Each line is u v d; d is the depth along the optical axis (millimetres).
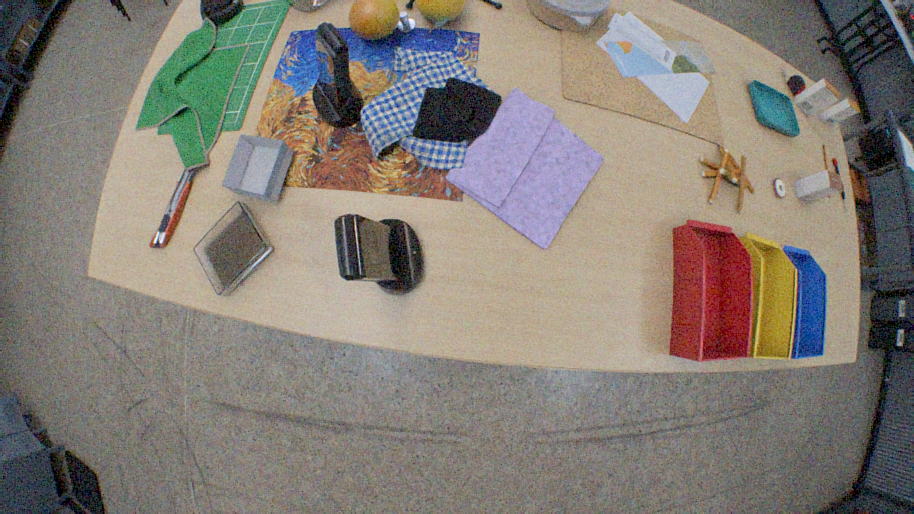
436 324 439
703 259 374
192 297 439
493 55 483
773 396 1148
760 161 472
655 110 473
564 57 481
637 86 478
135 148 467
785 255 400
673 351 424
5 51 1036
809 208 465
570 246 451
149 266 443
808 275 417
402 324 438
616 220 455
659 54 486
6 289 1164
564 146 460
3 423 728
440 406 1157
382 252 369
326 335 436
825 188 387
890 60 883
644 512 1098
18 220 1224
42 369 1116
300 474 1117
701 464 1119
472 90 455
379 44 483
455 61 467
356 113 451
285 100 472
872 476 906
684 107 475
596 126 471
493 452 1138
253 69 478
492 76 478
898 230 949
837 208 467
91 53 1369
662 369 432
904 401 841
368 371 1168
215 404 1141
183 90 459
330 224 452
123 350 1154
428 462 1132
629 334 438
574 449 1138
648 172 464
